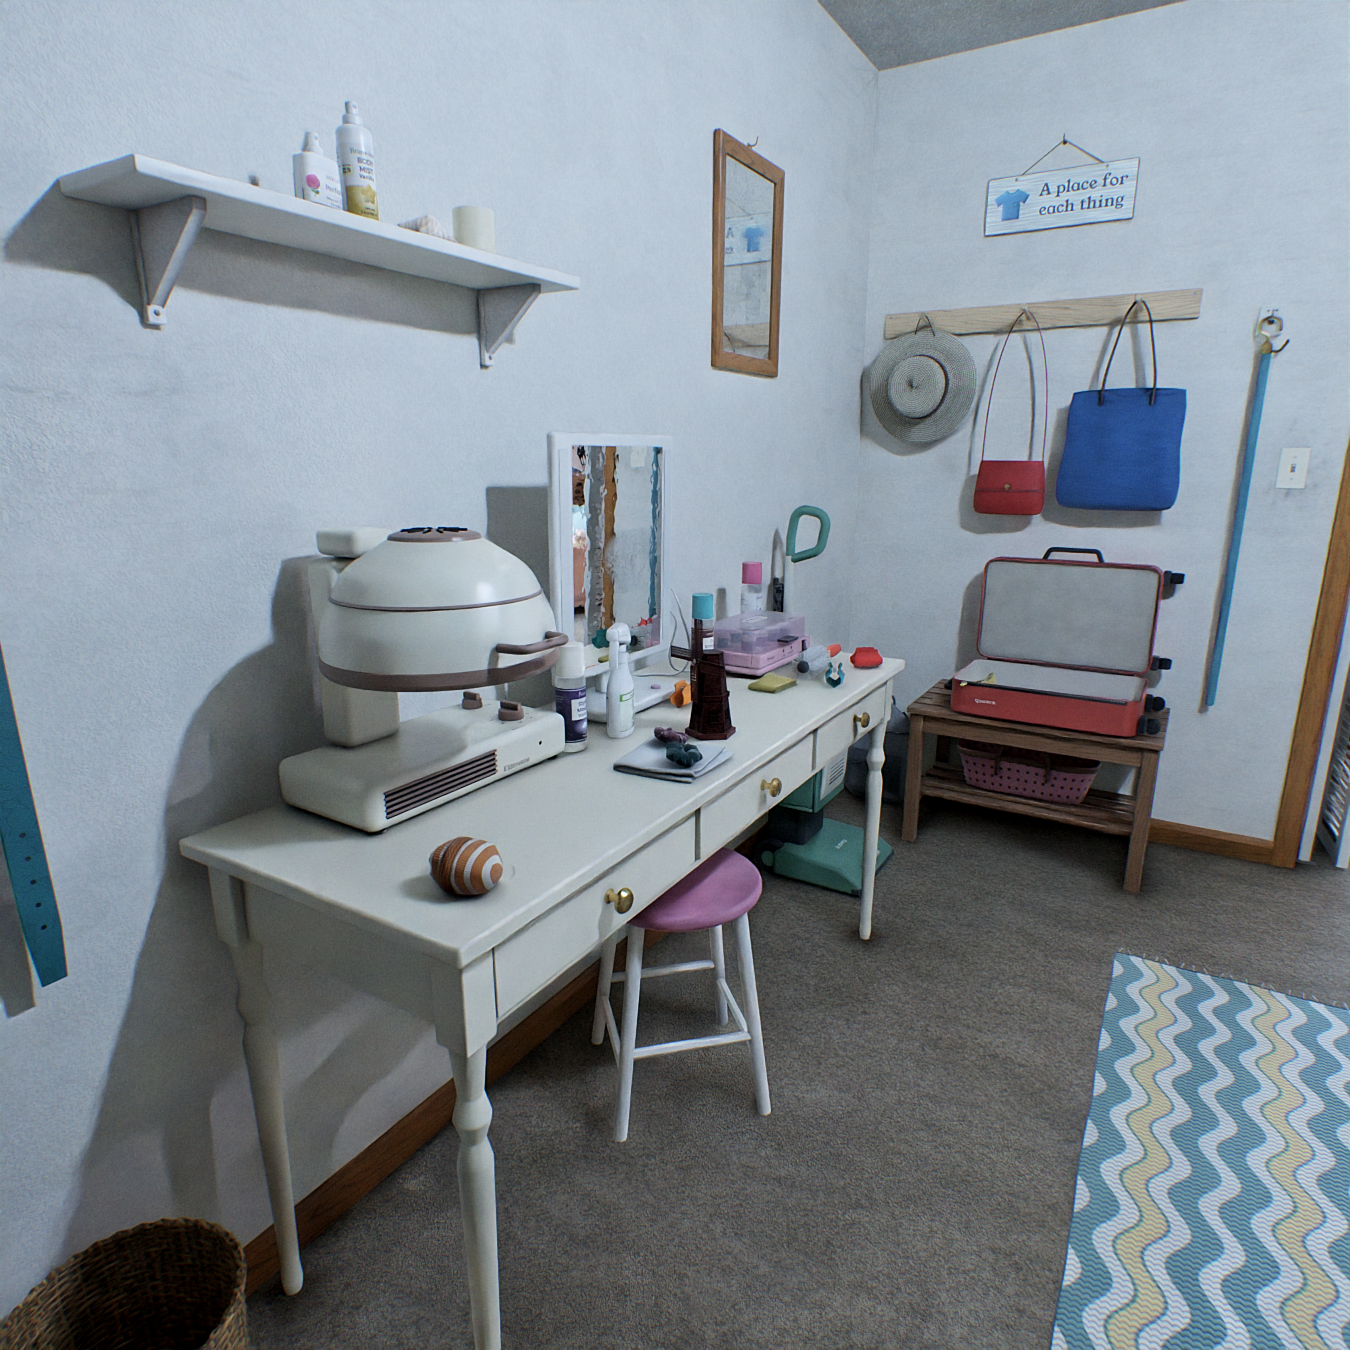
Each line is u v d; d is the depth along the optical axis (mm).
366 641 998
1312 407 2406
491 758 1267
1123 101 2480
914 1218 1437
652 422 1946
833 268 2691
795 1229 1417
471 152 1400
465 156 1390
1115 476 2587
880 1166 1542
